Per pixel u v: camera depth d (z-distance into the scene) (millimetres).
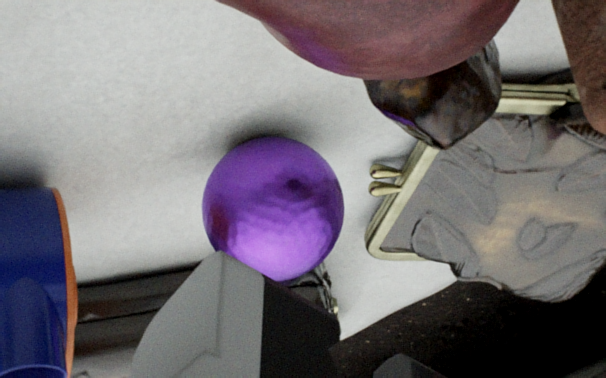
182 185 462
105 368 499
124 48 388
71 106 409
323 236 427
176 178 457
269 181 420
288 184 420
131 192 460
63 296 408
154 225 483
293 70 414
